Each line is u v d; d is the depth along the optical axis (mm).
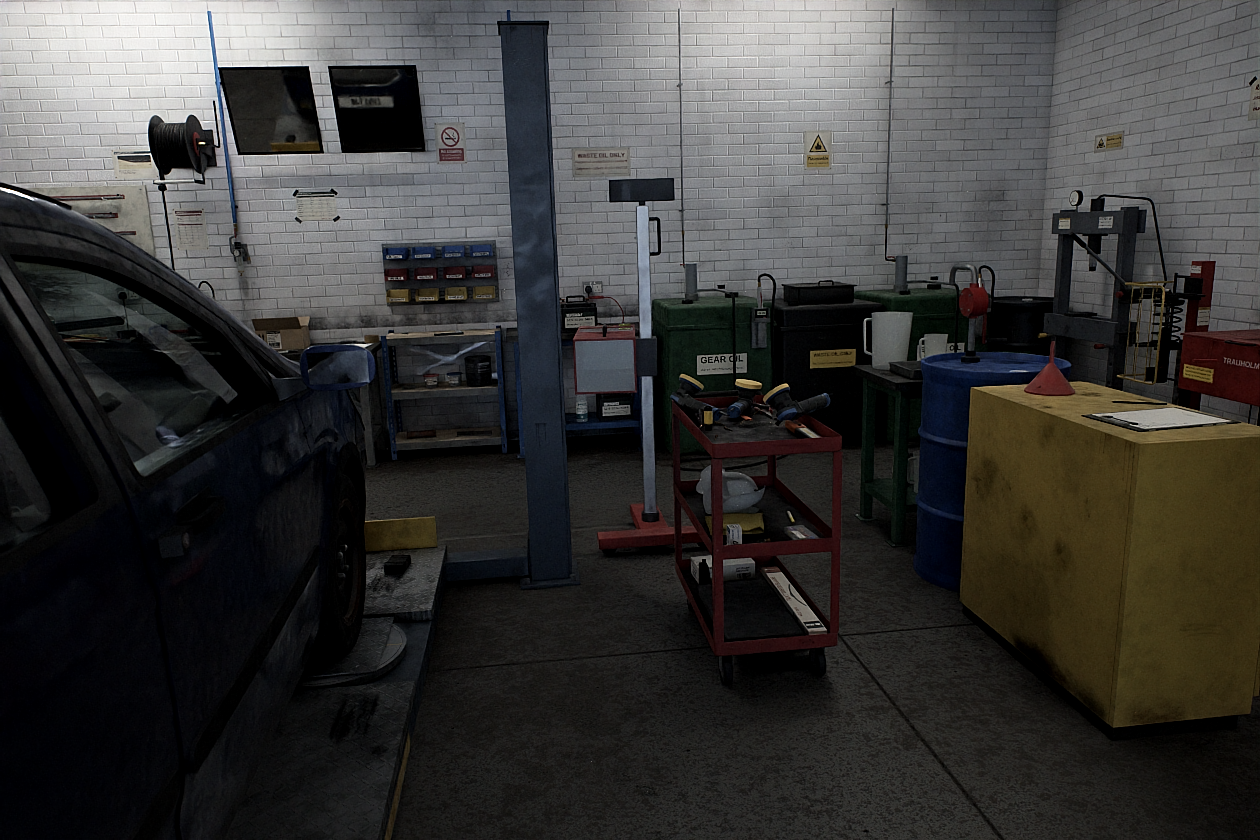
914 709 2725
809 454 5820
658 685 2919
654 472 4221
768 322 5754
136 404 2004
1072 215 5695
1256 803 2241
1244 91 4756
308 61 5805
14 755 967
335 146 5934
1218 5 4897
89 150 5756
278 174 5926
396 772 2271
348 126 5795
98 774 1139
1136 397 2927
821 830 2192
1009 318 6186
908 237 6548
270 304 6093
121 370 2372
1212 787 2309
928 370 3557
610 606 3549
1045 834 2152
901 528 4103
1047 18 6338
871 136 6359
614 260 6318
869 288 6592
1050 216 6552
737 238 6394
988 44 6325
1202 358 4410
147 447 1960
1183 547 2411
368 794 2138
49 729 1037
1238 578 2453
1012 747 2512
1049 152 6520
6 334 1181
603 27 5985
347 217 6037
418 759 2546
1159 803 2252
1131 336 5376
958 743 2540
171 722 1368
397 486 5377
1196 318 4765
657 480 5326
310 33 5772
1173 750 2474
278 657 2035
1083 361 6259
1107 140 5873
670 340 5716
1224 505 2399
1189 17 5110
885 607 3457
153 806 1281
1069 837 2139
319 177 5962
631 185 3953
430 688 2947
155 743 1308
